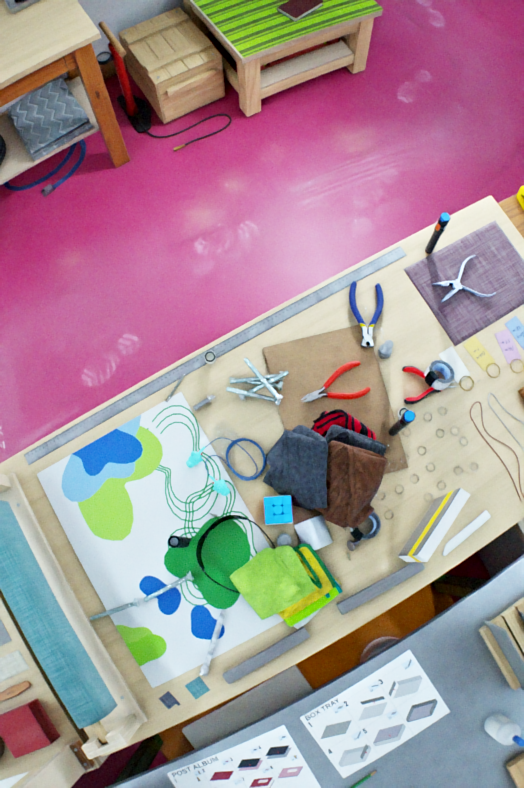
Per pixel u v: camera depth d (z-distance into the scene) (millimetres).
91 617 1259
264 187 2467
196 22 2456
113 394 2266
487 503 1318
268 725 1181
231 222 2429
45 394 2269
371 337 1397
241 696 1800
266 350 1405
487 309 1427
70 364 2296
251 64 2221
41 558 1286
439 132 2537
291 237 2409
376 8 2206
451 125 2548
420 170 2485
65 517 1322
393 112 2563
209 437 1364
